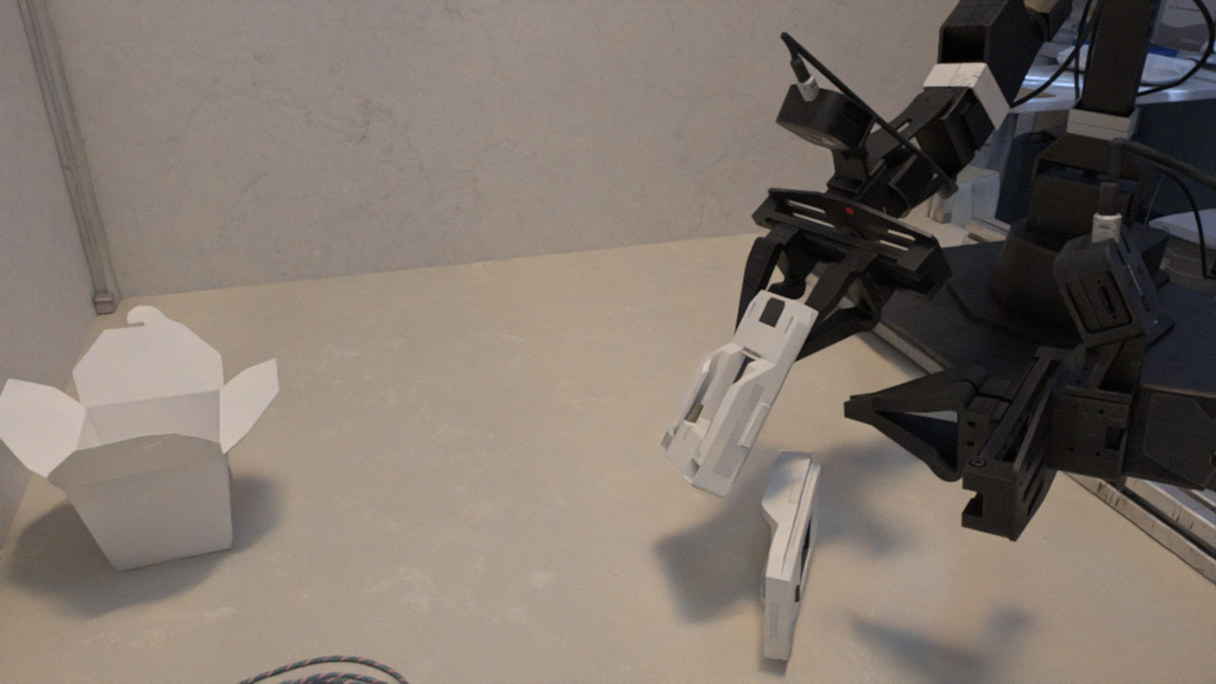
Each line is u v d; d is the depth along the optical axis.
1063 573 0.633
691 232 1.228
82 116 0.926
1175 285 1.000
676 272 1.126
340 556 0.634
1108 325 0.404
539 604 0.595
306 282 1.073
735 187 1.220
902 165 0.603
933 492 0.717
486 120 1.067
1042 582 0.625
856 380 0.882
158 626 0.570
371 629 0.572
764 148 1.208
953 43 0.629
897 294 0.961
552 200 1.140
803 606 0.599
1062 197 0.880
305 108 0.994
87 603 0.587
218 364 0.672
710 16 1.101
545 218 1.148
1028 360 0.828
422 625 0.576
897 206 0.603
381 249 1.094
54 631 0.565
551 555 0.639
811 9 1.141
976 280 0.978
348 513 0.678
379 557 0.634
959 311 0.924
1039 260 0.871
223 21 0.930
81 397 0.644
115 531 0.593
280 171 1.015
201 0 0.915
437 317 0.993
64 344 0.848
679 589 0.611
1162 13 3.664
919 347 0.860
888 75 1.221
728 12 1.106
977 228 1.199
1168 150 3.713
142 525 0.599
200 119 0.964
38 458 0.560
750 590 0.611
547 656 0.555
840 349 0.942
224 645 0.557
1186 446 0.405
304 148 1.012
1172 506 0.650
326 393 0.838
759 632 0.576
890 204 0.598
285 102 0.985
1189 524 0.639
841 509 0.695
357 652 0.554
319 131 1.010
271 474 0.721
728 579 0.621
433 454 0.751
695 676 0.543
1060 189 0.879
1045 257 0.866
